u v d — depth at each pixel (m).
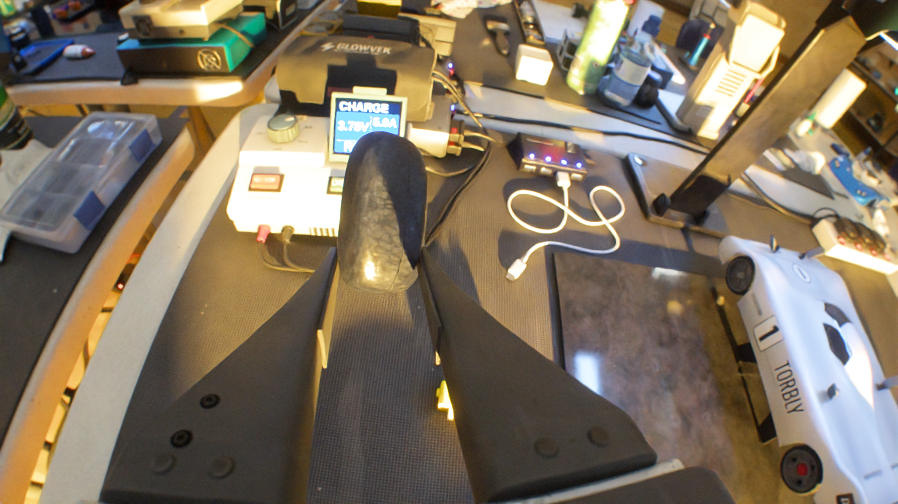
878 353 0.413
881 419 0.221
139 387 0.253
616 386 0.322
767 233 0.517
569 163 0.467
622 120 0.623
